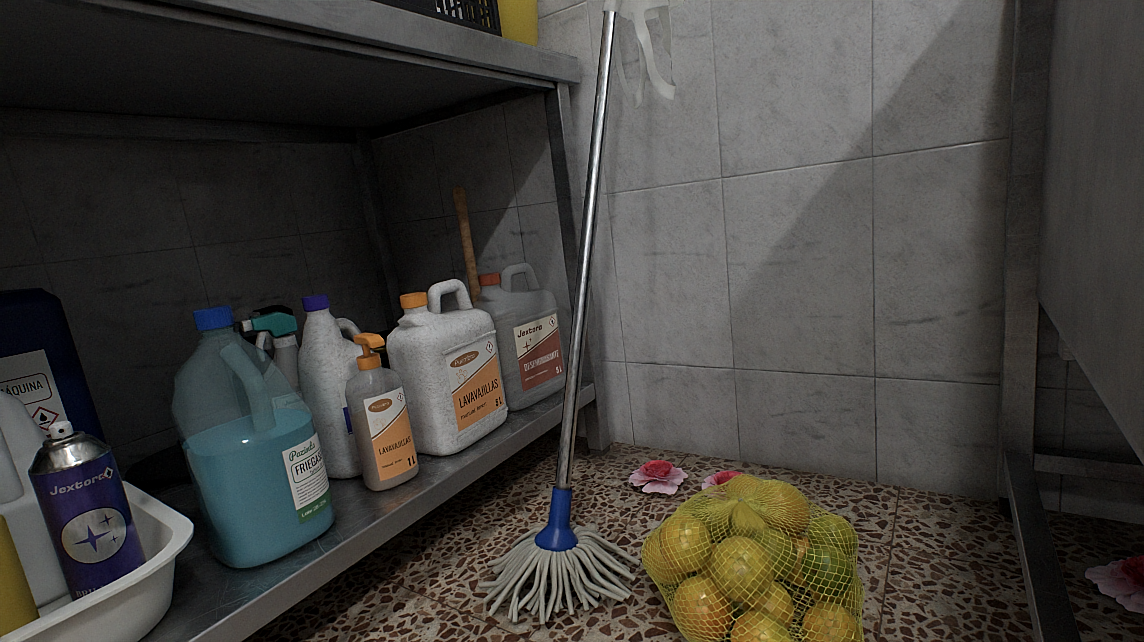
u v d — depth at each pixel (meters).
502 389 1.039
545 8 1.161
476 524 1.052
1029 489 0.756
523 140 1.270
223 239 1.292
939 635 0.681
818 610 0.659
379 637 0.794
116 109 1.021
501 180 1.333
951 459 0.948
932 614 0.713
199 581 0.674
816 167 0.953
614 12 0.889
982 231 0.850
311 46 0.689
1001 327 0.852
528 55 0.996
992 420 0.902
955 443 0.938
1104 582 0.714
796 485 1.046
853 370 0.998
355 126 1.449
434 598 0.861
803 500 0.784
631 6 0.943
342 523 0.764
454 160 1.399
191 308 1.240
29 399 0.784
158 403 1.191
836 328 0.997
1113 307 0.429
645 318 1.206
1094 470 0.810
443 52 0.828
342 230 1.544
